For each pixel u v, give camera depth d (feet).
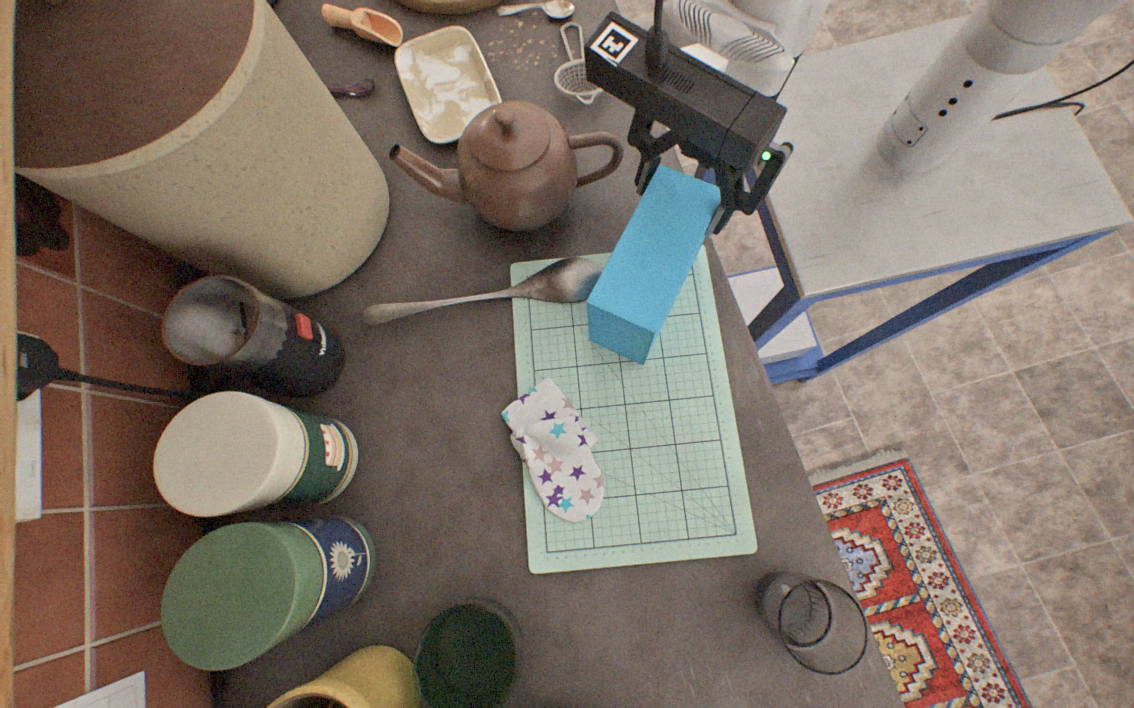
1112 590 4.165
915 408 4.599
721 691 1.465
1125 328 4.703
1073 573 4.206
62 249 1.479
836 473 4.466
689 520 1.579
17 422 1.129
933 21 5.675
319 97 1.458
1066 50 5.491
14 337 0.418
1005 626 4.127
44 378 1.128
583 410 1.684
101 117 1.073
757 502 1.595
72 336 1.426
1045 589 4.184
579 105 2.015
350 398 1.744
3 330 0.410
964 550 4.280
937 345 4.740
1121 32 5.516
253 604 1.164
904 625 4.138
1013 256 2.026
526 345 1.752
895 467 4.457
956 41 1.615
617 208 1.887
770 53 0.890
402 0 2.150
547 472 1.581
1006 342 4.719
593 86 2.019
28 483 1.115
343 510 1.647
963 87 1.636
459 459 1.673
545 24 2.126
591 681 1.486
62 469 1.297
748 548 1.549
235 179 1.279
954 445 4.501
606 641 1.512
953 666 4.053
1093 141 5.203
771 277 4.113
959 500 4.382
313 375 1.618
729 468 1.614
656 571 1.556
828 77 2.132
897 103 2.083
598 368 1.719
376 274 1.862
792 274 1.955
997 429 4.521
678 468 1.621
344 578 1.391
